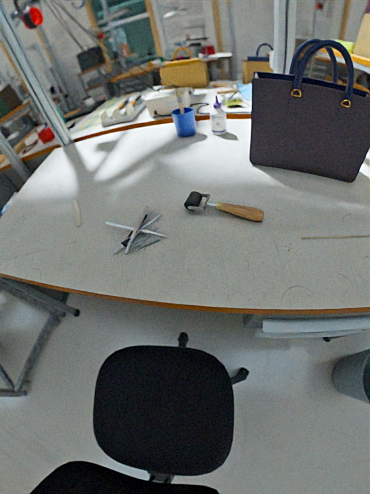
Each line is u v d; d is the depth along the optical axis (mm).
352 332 445
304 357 845
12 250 530
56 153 897
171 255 418
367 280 308
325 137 383
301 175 492
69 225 530
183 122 635
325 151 415
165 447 390
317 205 428
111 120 902
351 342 814
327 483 425
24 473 556
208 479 571
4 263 506
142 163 634
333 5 1890
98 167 682
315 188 459
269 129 430
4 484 485
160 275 397
